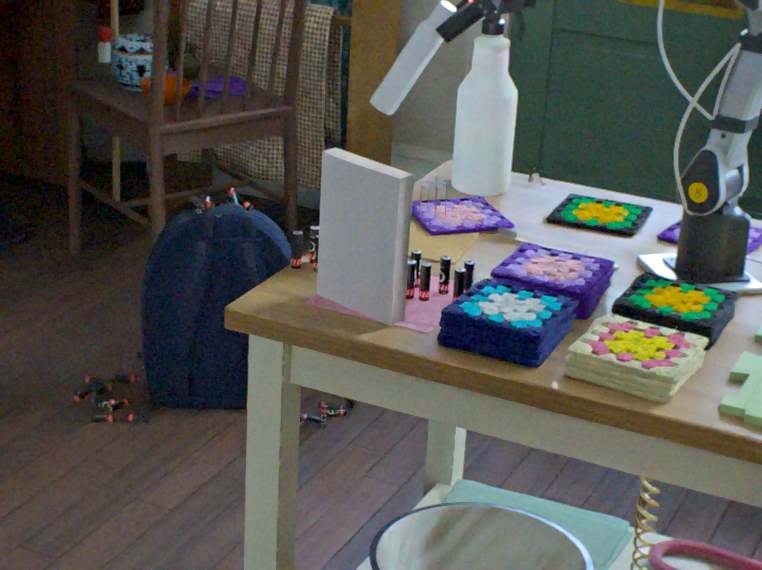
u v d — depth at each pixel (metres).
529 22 4.058
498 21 2.329
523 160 4.192
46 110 4.275
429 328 1.937
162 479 3.080
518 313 1.887
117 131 3.802
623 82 4.007
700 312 1.945
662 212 2.374
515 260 2.057
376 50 4.076
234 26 3.655
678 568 2.477
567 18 4.011
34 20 4.194
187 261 3.207
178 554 2.839
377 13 4.034
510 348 1.854
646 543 2.319
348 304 1.979
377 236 1.913
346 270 1.966
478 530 2.404
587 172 4.135
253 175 4.207
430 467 2.682
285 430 2.027
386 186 1.882
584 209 2.366
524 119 4.152
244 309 1.963
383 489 3.089
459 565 2.403
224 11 4.096
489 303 1.906
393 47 4.169
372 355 1.896
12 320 3.721
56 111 4.262
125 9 4.436
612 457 1.840
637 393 1.796
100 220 4.337
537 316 1.893
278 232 3.259
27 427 3.245
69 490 3.024
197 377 3.327
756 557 2.931
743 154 2.089
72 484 3.045
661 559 2.461
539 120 4.135
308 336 1.927
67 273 4.000
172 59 4.297
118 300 3.860
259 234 3.220
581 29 4.004
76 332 3.679
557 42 4.054
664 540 2.514
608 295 2.066
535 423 1.870
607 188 4.115
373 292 1.942
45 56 4.217
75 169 4.020
